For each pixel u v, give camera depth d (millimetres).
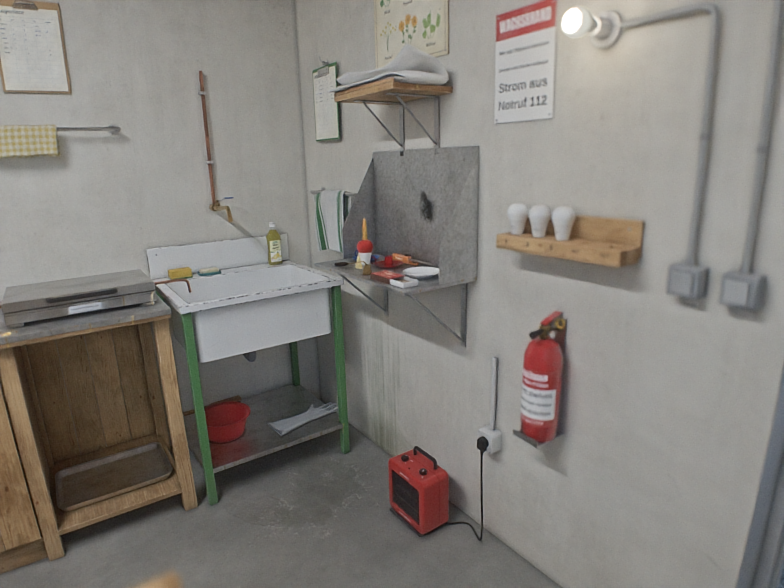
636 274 1191
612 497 1350
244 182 2388
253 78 2314
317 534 1827
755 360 1004
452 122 1620
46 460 2040
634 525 1305
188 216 2270
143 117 2084
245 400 2559
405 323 2039
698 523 1157
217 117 2257
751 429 1030
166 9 2049
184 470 1927
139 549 1761
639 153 1134
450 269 1569
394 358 2153
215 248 2356
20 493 1594
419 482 1745
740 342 1022
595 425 1359
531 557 1654
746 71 929
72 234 2018
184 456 1916
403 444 2212
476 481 1830
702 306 1075
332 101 2172
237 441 2173
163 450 2148
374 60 1910
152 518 1924
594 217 1245
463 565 1663
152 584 574
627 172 1166
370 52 1923
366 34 1924
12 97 1812
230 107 2281
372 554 1725
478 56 1480
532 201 1410
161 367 1804
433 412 1982
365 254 1756
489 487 1775
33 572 1651
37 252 1958
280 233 2545
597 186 1236
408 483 1891
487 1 1415
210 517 1927
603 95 1180
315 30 2238
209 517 1927
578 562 1487
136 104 2059
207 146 2229
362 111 2037
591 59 1189
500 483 1722
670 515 1215
